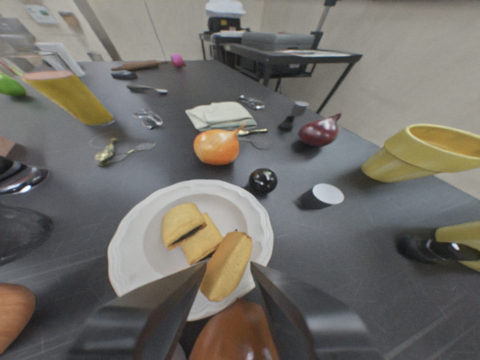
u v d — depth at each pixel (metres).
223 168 0.242
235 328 0.081
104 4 1.016
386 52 0.674
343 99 0.921
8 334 0.085
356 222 0.180
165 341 0.056
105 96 0.458
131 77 0.597
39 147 0.267
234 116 0.332
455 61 0.523
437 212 0.194
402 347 0.110
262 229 0.141
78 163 0.240
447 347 0.110
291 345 0.056
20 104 0.397
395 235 0.170
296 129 0.344
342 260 0.150
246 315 0.089
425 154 0.158
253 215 0.156
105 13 1.052
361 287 0.135
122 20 1.103
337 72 0.897
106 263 0.142
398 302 0.128
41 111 0.371
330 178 0.233
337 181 0.229
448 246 0.130
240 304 0.095
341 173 0.242
